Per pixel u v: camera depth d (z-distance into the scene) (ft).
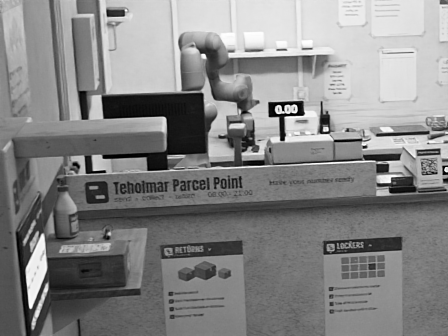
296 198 13.313
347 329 13.933
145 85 20.144
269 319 13.762
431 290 13.962
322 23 20.298
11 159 7.268
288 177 13.233
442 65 20.806
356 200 13.417
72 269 9.429
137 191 13.022
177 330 13.626
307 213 13.476
